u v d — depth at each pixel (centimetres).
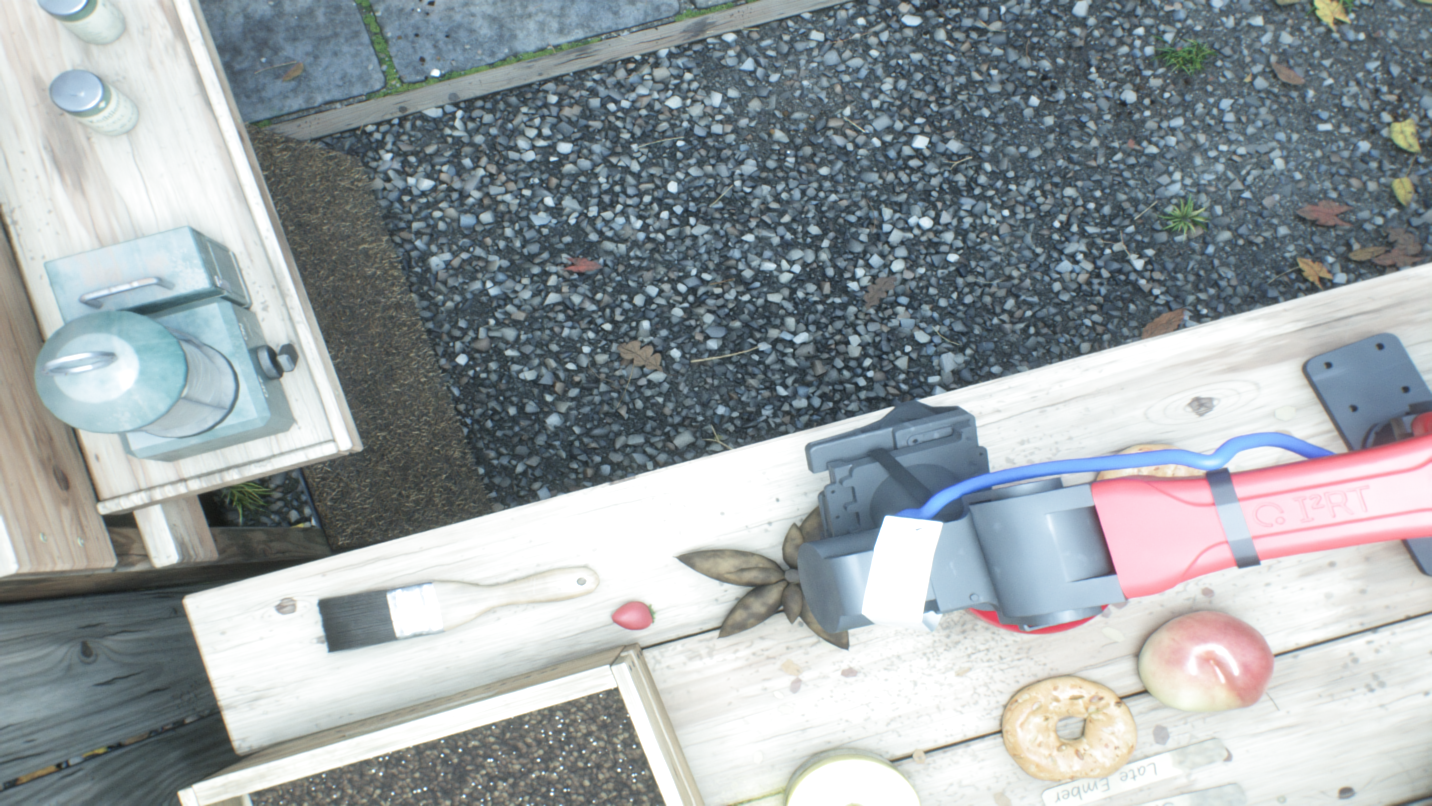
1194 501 66.7
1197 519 66.5
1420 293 106.5
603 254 194.9
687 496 104.4
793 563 100.5
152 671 116.1
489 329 193.5
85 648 106.3
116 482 95.4
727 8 198.5
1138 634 103.3
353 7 198.1
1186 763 101.9
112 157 98.1
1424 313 106.3
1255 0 199.4
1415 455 63.1
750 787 101.8
